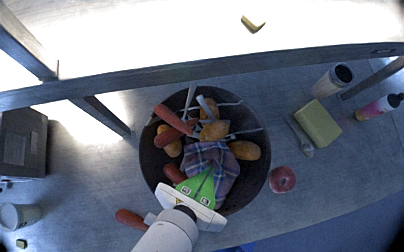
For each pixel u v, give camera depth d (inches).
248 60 12.85
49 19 12.45
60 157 25.87
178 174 23.04
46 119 26.35
